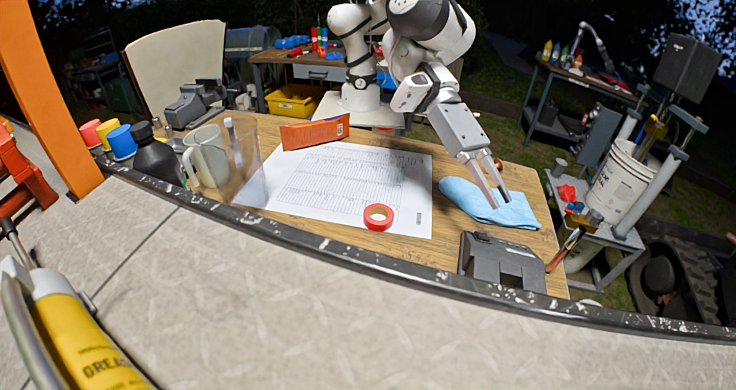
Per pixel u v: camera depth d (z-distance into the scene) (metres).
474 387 0.139
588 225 0.948
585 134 1.179
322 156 0.660
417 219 0.503
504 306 0.175
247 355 0.151
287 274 0.202
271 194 0.544
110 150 0.403
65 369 0.075
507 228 0.490
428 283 0.188
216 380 0.135
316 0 3.537
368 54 0.824
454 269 0.418
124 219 0.234
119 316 0.154
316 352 0.157
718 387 0.086
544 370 0.142
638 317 0.149
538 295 0.176
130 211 0.244
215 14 5.926
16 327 0.063
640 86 0.837
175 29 0.905
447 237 0.471
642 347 0.138
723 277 0.600
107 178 0.289
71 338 0.091
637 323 0.145
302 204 0.525
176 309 0.169
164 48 0.910
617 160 0.901
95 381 0.079
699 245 1.098
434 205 0.536
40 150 0.370
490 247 0.382
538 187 0.600
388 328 0.172
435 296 0.192
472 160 0.378
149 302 0.169
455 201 0.541
